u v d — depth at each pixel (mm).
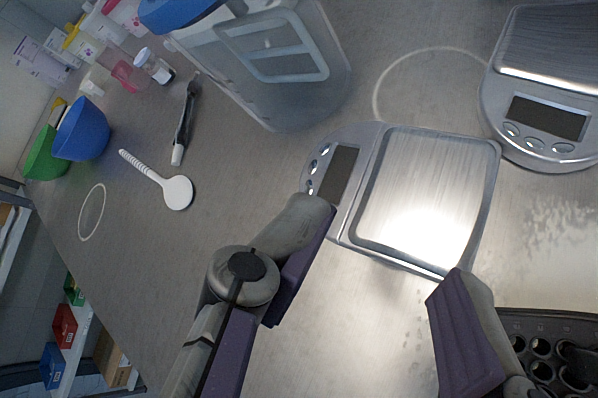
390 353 120
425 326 117
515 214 112
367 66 187
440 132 132
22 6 850
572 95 102
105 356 1255
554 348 79
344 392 122
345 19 216
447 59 157
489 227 117
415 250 117
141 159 306
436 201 120
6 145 908
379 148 146
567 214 99
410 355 115
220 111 256
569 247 95
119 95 439
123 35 587
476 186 112
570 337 77
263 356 151
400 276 131
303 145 191
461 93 146
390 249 123
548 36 113
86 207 351
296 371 138
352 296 139
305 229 58
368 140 150
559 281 93
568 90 103
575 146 95
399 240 122
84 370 1294
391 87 171
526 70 115
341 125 181
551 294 93
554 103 105
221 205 211
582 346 75
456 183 118
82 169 414
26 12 863
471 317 52
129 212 280
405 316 123
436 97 153
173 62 362
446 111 147
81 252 316
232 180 214
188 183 232
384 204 132
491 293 62
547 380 76
